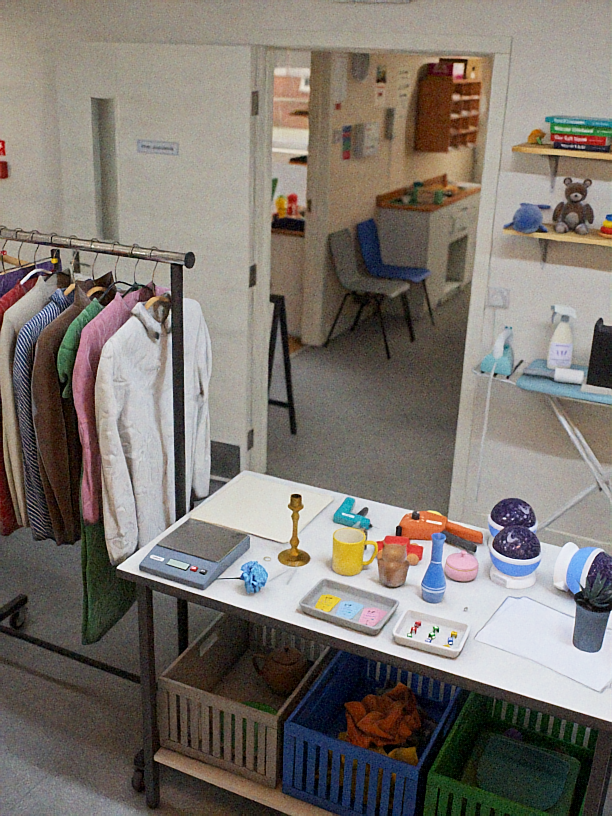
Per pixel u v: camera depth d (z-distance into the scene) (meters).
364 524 2.516
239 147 3.949
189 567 2.259
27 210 4.698
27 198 4.674
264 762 2.401
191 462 2.702
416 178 7.965
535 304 3.699
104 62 4.075
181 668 2.562
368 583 2.273
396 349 6.680
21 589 3.624
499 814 2.113
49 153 4.524
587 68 3.336
